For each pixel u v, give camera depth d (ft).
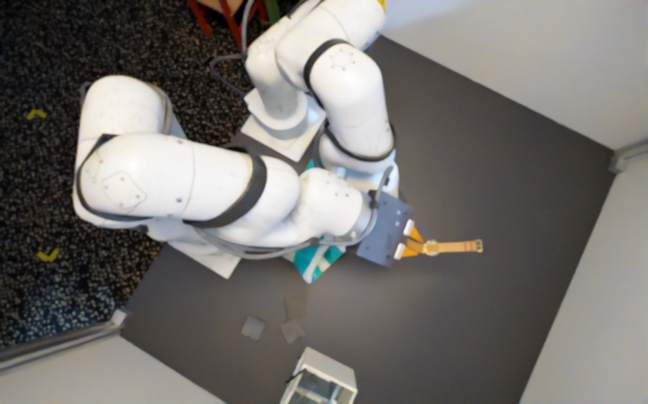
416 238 1.768
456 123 2.776
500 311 2.515
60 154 5.539
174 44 5.891
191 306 2.522
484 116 2.787
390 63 2.872
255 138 2.715
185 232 1.808
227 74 5.790
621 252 2.245
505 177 2.696
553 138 2.753
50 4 6.032
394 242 1.643
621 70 2.091
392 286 2.547
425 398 2.410
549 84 2.473
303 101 2.507
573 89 2.404
